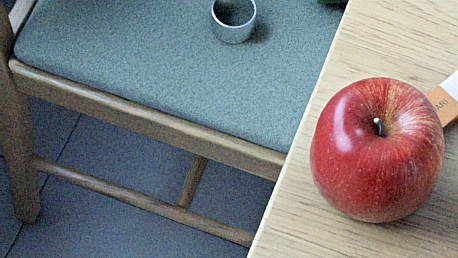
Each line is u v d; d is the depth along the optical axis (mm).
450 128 592
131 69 934
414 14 633
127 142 1432
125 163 1415
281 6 974
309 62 942
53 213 1374
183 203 1169
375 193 514
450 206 567
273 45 951
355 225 559
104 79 931
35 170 1245
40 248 1348
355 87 528
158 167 1414
